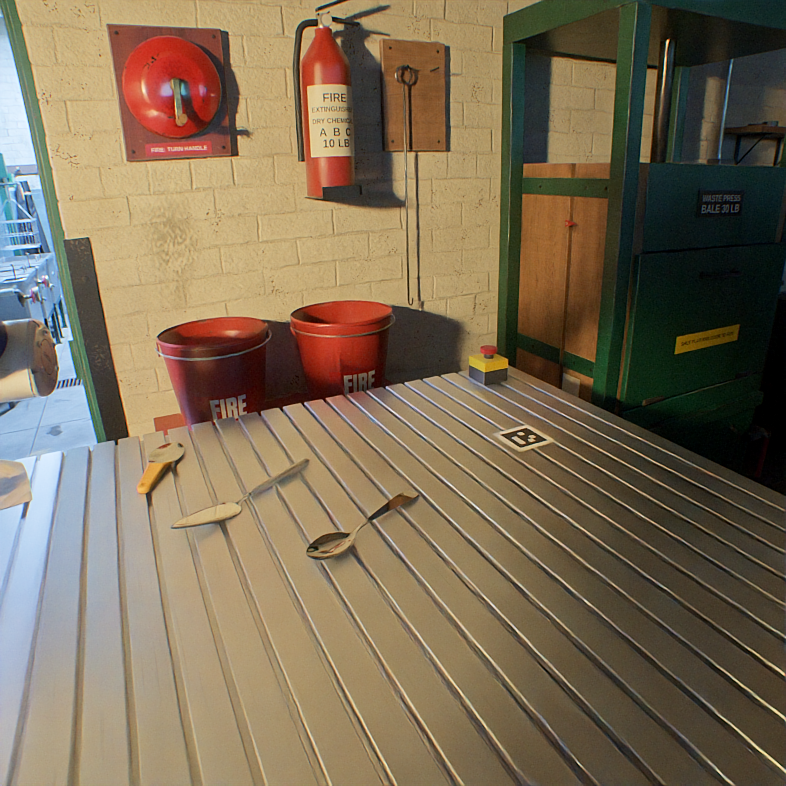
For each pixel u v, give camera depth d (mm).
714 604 627
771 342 2610
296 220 1531
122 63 1205
